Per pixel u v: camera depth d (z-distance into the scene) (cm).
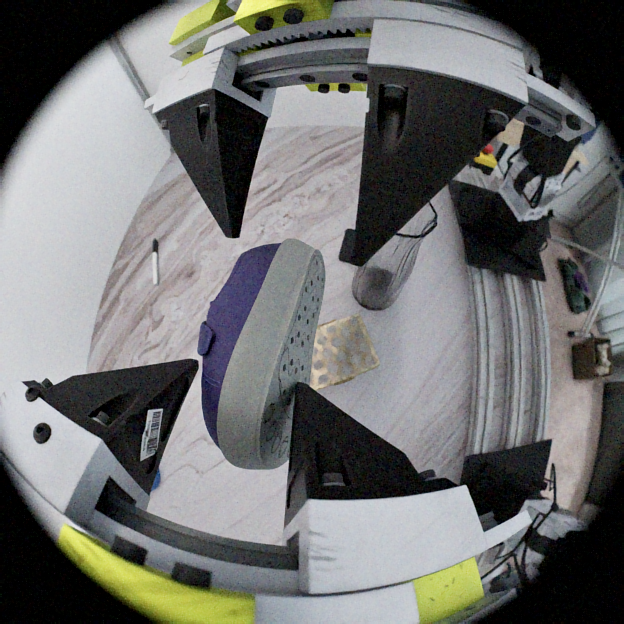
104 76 18.9
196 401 36.0
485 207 37.3
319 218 44.0
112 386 5.2
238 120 6.9
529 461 24.0
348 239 40.9
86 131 24.5
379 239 7.0
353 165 48.0
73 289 34.9
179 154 7.4
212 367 8.6
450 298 37.4
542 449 24.1
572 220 109.2
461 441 30.5
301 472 5.2
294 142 52.5
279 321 9.4
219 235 45.0
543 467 22.8
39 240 22.8
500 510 19.6
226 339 9.1
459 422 31.5
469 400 32.3
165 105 5.7
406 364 35.1
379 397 34.1
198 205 48.6
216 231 45.5
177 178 53.5
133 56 20.8
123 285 44.6
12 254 16.3
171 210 49.5
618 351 63.9
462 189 39.6
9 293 16.8
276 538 27.9
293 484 5.9
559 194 95.0
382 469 5.0
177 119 6.2
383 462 5.3
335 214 44.0
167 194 51.8
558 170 15.4
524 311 35.2
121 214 46.5
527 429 28.8
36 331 24.5
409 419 32.6
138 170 47.5
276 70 5.3
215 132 6.3
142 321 41.3
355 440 6.3
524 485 22.0
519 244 34.4
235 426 7.3
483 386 29.9
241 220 9.7
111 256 46.2
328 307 38.8
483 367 30.7
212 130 6.3
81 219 33.5
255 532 28.4
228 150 7.2
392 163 5.3
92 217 36.8
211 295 41.2
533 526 11.5
